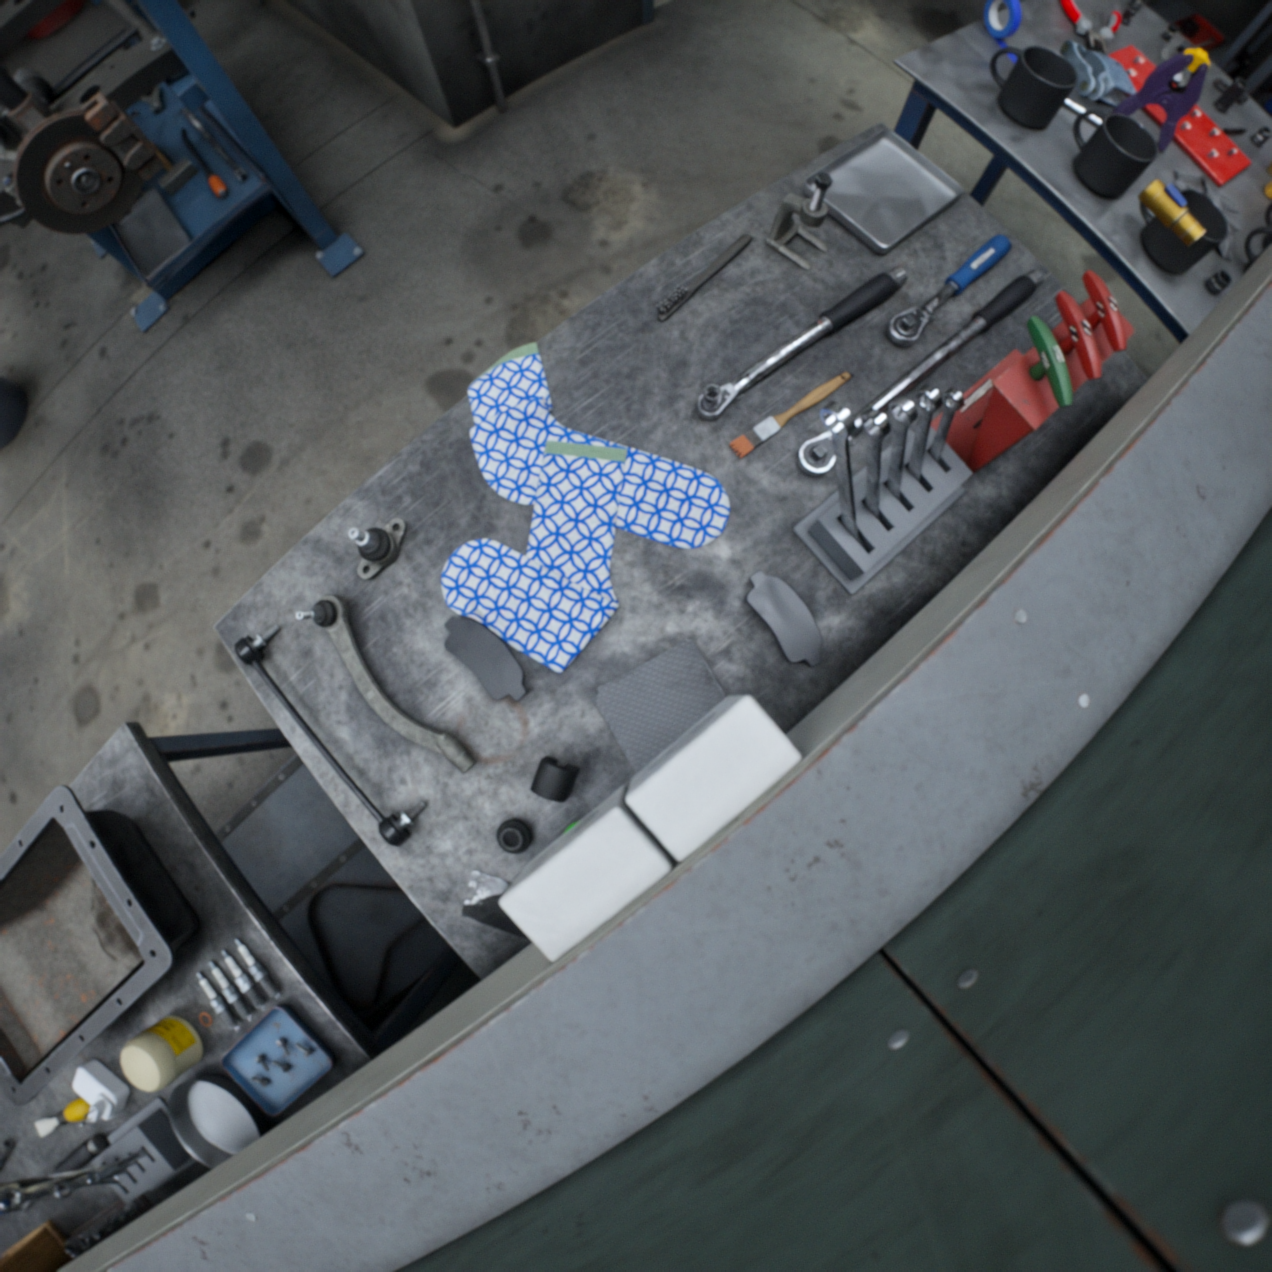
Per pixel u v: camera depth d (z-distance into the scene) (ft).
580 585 2.370
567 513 2.390
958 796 1.008
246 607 2.397
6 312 5.540
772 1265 0.535
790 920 0.997
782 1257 0.538
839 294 2.462
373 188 5.491
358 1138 0.972
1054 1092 0.503
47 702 5.115
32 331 5.494
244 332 5.379
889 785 1.013
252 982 2.246
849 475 1.860
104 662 5.134
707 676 2.304
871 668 1.293
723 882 1.005
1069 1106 0.475
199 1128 2.195
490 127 5.528
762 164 5.424
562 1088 0.978
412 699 2.354
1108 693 1.016
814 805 1.013
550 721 2.339
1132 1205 0.345
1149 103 2.195
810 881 1.002
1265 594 0.862
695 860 1.036
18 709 5.116
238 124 3.709
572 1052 0.984
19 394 5.271
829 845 1.007
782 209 2.290
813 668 2.337
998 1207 0.432
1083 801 0.889
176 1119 2.126
